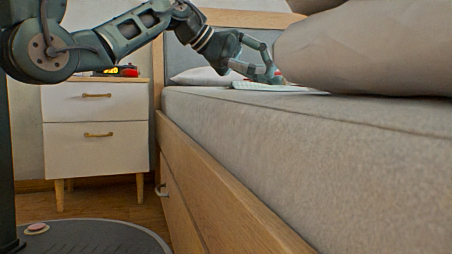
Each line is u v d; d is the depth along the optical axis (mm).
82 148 1467
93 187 1861
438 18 238
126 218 1438
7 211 652
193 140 868
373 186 238
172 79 1802
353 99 359
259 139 440
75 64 511
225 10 1907
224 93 707
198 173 697
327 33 353
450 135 194
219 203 534
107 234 737
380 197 232
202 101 801
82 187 1844
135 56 1855
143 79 1498
